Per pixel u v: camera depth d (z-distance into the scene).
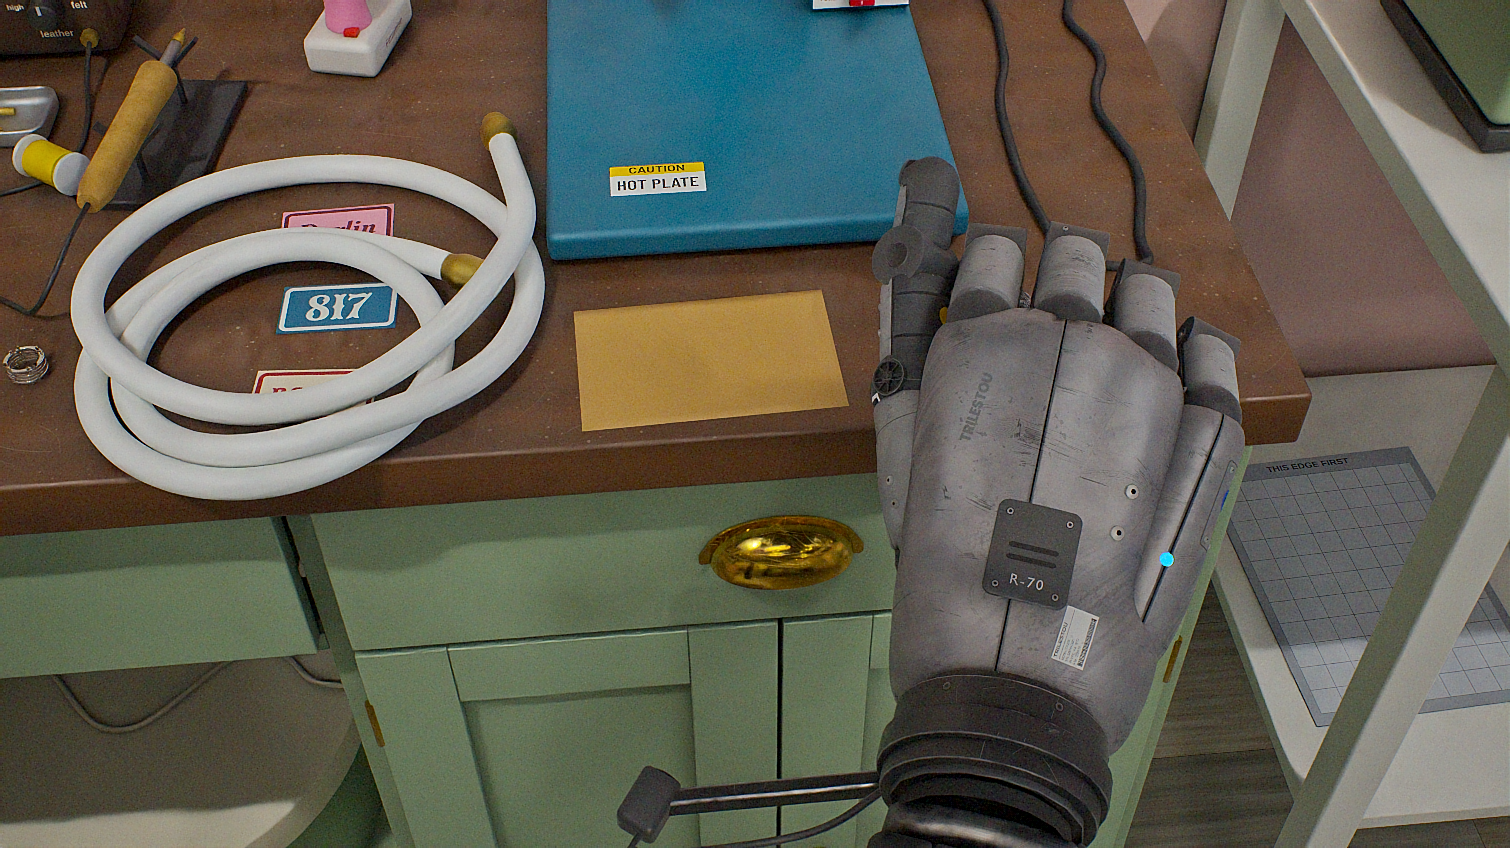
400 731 1.093
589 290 0.959
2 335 0.935
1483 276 0.993
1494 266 1.000
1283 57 1.473
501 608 1.005
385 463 0.863
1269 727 1.456
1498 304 0.976
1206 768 1.780
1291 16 1.249
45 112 1.068
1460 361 1.795
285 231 0.971
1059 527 0.633
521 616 1.013
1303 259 1.660
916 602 0.637
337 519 0.931
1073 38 1.148
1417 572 1.125
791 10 1.125
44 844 1.405
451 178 1.008
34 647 0.990
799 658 1.074
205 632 0.995
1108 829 1.285
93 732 1.486
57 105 1.087
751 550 0.963
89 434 0.860
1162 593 0.637
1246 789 1.761
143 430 0.857
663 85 1.061
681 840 1.251
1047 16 1.169
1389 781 1.403
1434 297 1.718
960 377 0.655
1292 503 1.628
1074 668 0.617
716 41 1.098
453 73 1.122
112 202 1.010
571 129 1.027
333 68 1.114
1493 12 1.048
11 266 0.978
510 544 0.961
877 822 1.259
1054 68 1.121
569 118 1.035
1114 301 0.717
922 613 0.634
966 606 0.627
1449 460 1.670
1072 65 1.124
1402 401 1.731
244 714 1.499
